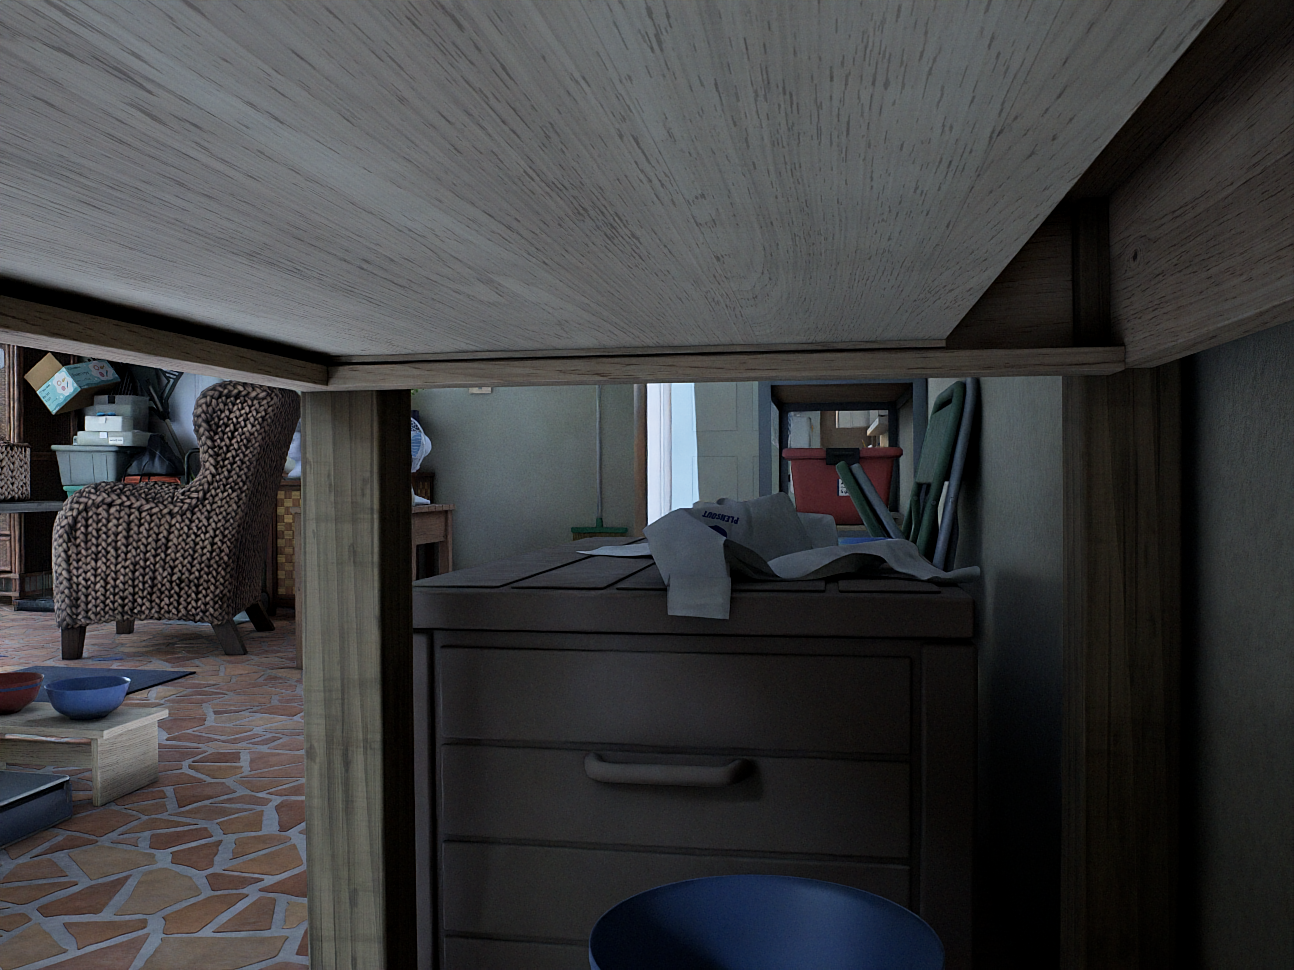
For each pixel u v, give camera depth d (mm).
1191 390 764
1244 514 666
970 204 371
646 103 270
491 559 5570
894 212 383
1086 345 758
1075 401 778
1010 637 1551
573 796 996
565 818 997
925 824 938
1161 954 750
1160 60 239
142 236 409
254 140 295
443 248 439
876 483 2929
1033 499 1373
